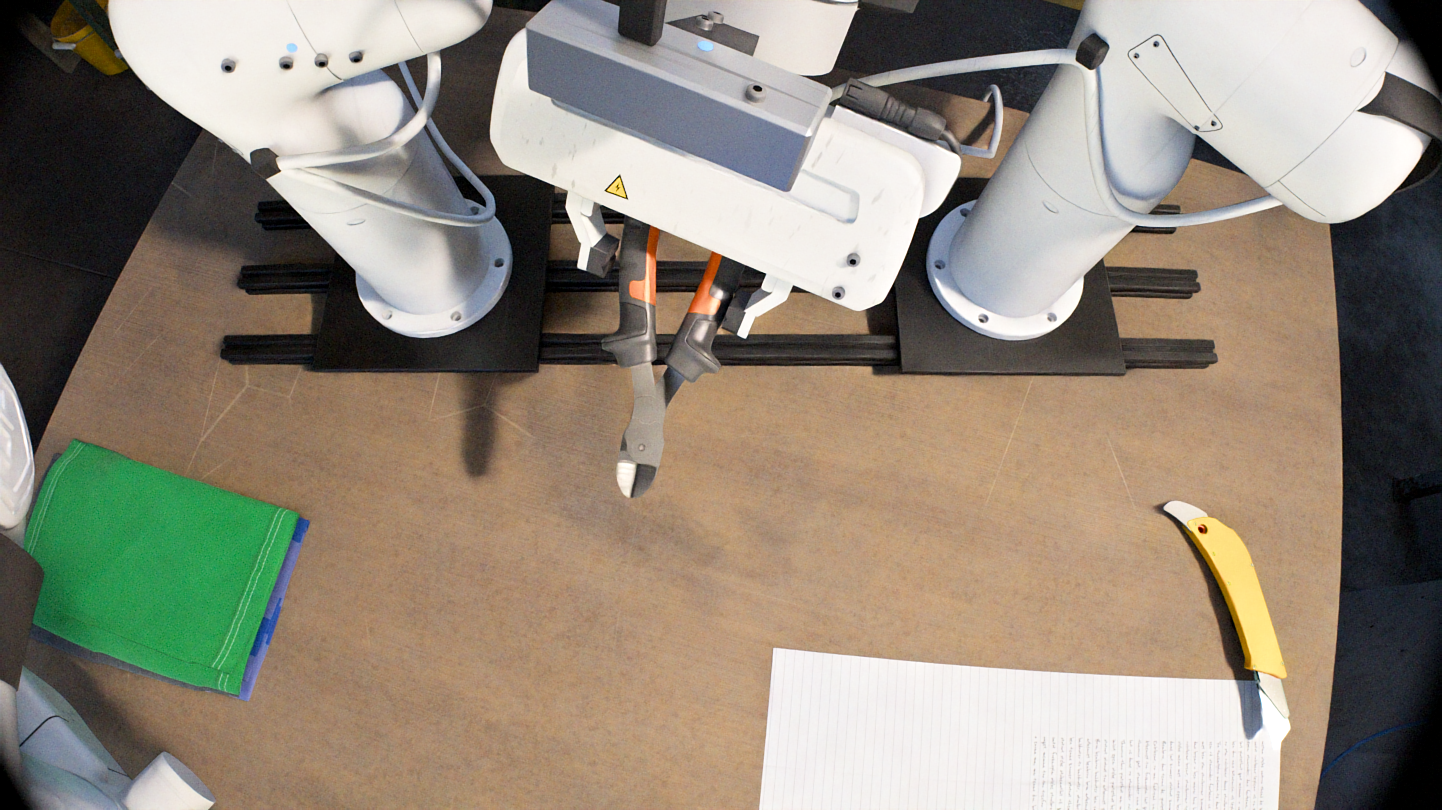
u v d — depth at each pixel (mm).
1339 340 1394
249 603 477
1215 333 556
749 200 299
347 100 348
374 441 531
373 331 530
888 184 277
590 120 298
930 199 290
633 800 453
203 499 499
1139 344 531
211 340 558
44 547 487
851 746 463
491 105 628
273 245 585
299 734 464
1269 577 493
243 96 289
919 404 538
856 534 508
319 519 512
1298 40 241
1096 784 452
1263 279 572
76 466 511
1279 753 453
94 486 501
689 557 503
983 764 458
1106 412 535
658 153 298
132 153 1563
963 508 513
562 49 195
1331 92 240
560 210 569
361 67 307
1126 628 485
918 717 468
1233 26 253
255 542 490
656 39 193
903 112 271
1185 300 565
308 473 523
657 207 314
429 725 468
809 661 480
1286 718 443
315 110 330
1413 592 885
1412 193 1524
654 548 505
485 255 527
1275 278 572
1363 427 1332
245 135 309
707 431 532
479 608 492
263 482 521
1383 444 1320
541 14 195
